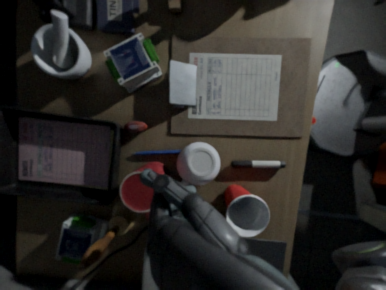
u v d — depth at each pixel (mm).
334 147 937
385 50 1140
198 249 124
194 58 370
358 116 922
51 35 334
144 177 183
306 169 1212
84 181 393
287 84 376
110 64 342
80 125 381
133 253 416
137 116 385
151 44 339
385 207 1186
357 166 1211
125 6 350
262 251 358
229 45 368
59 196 375
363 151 940
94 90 380
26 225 409
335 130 929
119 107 383
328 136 932
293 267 1280
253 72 373
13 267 443
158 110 384
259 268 116
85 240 370
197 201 155
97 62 374
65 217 407
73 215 396
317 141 935
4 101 1166
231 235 133
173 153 385
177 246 129
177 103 358
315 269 1282
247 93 377
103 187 396
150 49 340
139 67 337
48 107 383
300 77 374
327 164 1209
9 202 764
